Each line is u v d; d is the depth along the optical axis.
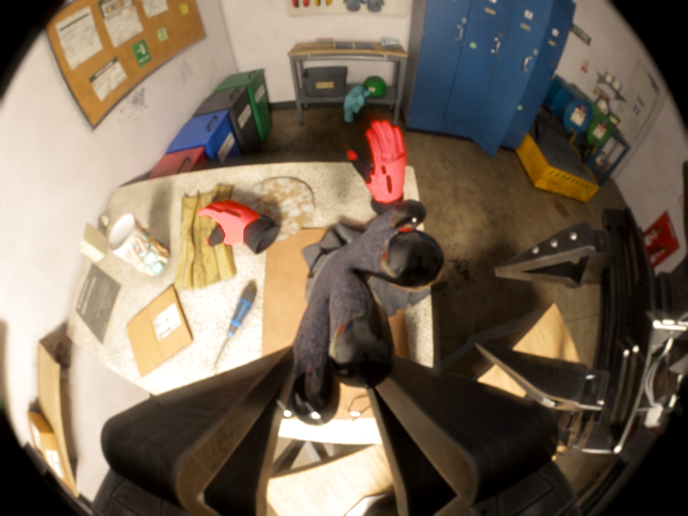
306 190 0.610
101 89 0.453
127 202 0.672
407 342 0.442
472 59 1.095
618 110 0.878
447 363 0.944
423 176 1.622
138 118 0.778
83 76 0.313
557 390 0.062
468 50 1.040
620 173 1.616
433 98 1.484
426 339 0.447
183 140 1.043
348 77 1.784
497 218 1.449
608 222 0.078
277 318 0.473
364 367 0.054
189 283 0.497
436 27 0.948
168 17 0.602
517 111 1.358
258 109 1.598
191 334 0.460
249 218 0.484
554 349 0.458
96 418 0.450
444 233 1.404
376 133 0.429
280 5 1.107
